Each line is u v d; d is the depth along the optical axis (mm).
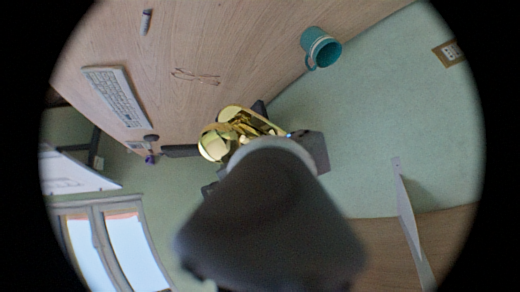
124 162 470
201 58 182
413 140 108
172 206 671
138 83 146
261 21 130
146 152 542
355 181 242
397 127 141
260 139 57
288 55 233
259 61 242
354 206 237
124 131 256
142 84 156
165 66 154
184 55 154
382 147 179
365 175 218
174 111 324
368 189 208
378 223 152
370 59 152
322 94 304
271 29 151
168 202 660
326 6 85
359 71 191
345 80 232
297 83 375
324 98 301
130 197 428
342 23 116
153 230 478
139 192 509
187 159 900
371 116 195
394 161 150
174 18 70
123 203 401
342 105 258
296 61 257
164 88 211
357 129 232
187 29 102
